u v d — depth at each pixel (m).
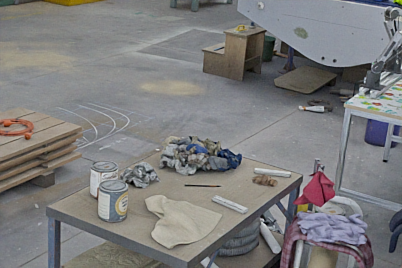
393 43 4.214
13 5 9.936
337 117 6.294
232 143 5.490
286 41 6.340
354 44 6.009
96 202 2.703
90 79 6.824
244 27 7.124
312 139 5.710
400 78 4.721
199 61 7.784
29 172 4.417
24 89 6.374
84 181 4.632
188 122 5.871
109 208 2.540
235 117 6.083
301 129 5.919
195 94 6.622
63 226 4.041
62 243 3.868
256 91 6.865
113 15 9.804
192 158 3.008
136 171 2.903
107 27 9.055
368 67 7.246
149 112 6.036
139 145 5.304
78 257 2.825
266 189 2.933
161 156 3.078
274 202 2.887
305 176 4.987
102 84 6.699
